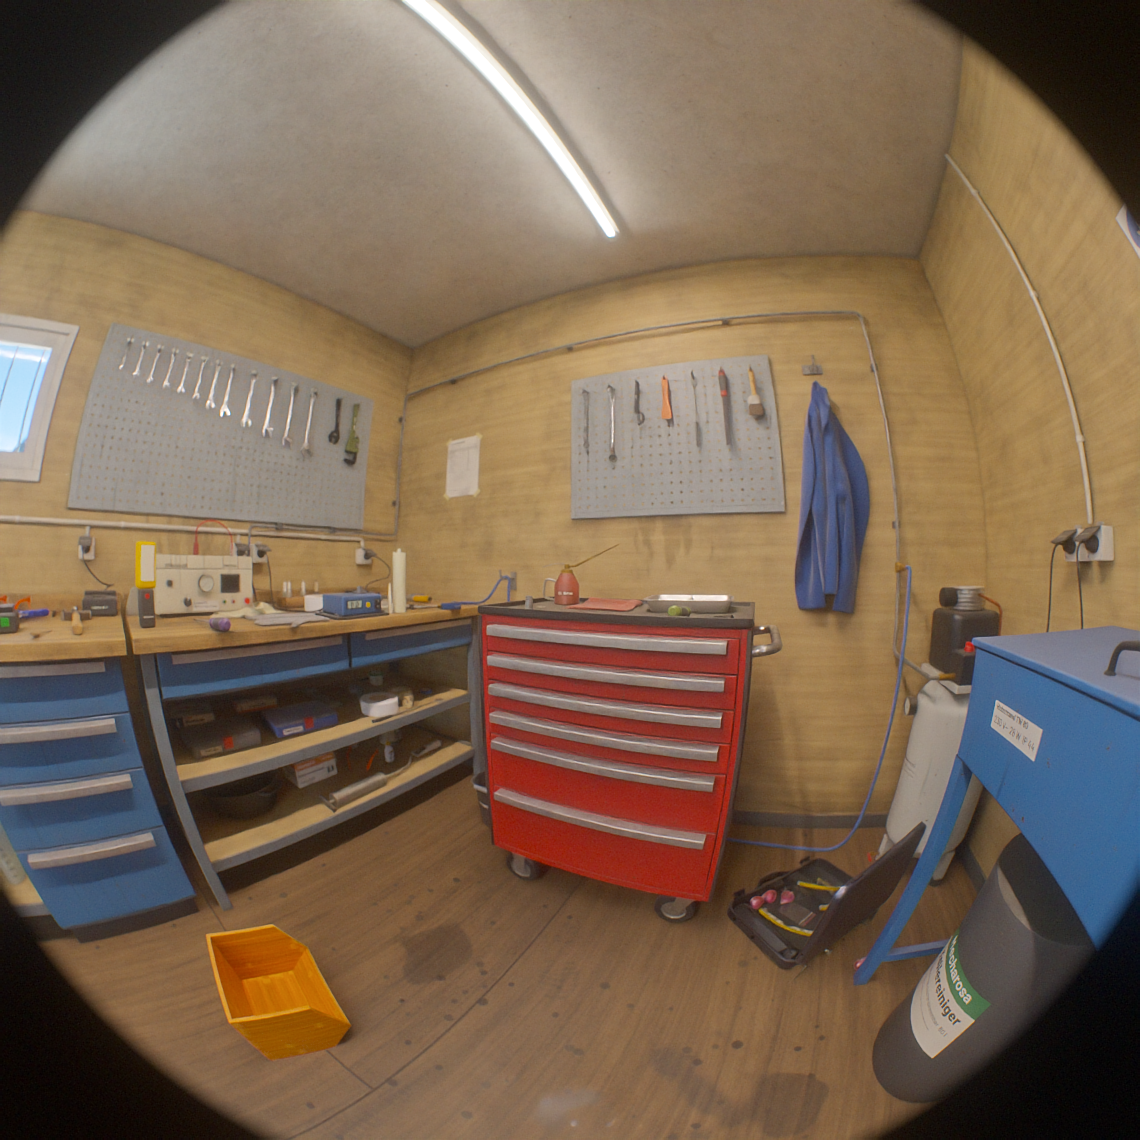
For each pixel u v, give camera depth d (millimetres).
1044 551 588
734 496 1388
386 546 2116
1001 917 159
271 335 1352
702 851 791
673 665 851
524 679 1016
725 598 1125
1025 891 157
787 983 509
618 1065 355
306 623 1032
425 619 1464
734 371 1378
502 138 786
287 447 1518
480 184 992
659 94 592
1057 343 365
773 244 1208
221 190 621
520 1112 217
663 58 451
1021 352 541
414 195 995
